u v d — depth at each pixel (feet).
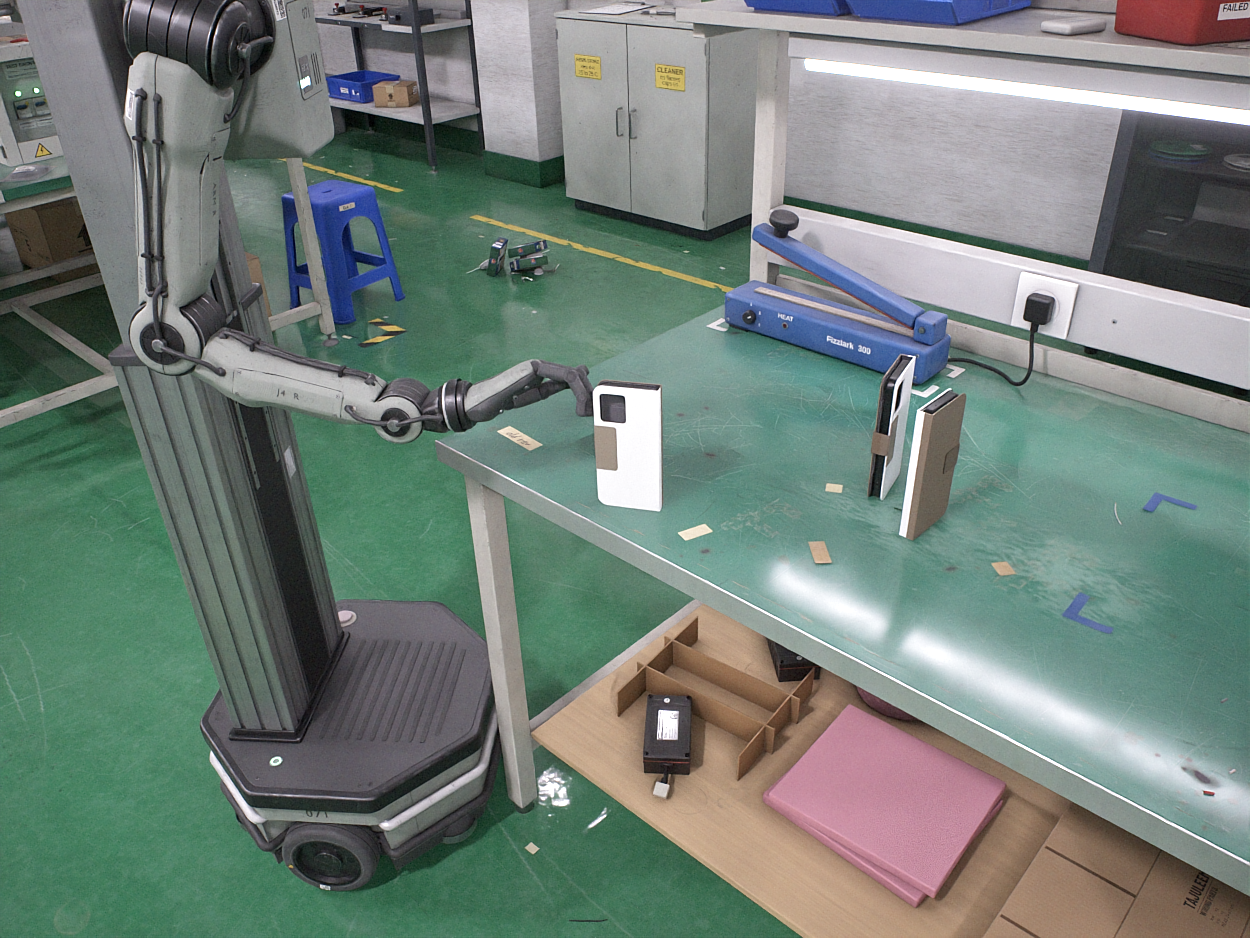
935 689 3.148
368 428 10.272
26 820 6.104
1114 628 3.358
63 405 11.001
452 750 5.402
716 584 3.645
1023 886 4.578
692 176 14.347
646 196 15.133
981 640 3.334
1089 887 4.558
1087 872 4.625
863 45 4.188
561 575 8.040
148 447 4.531
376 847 5.475
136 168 3.564
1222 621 3.365
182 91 3.348
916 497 3.732
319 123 4.100
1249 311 4.197
